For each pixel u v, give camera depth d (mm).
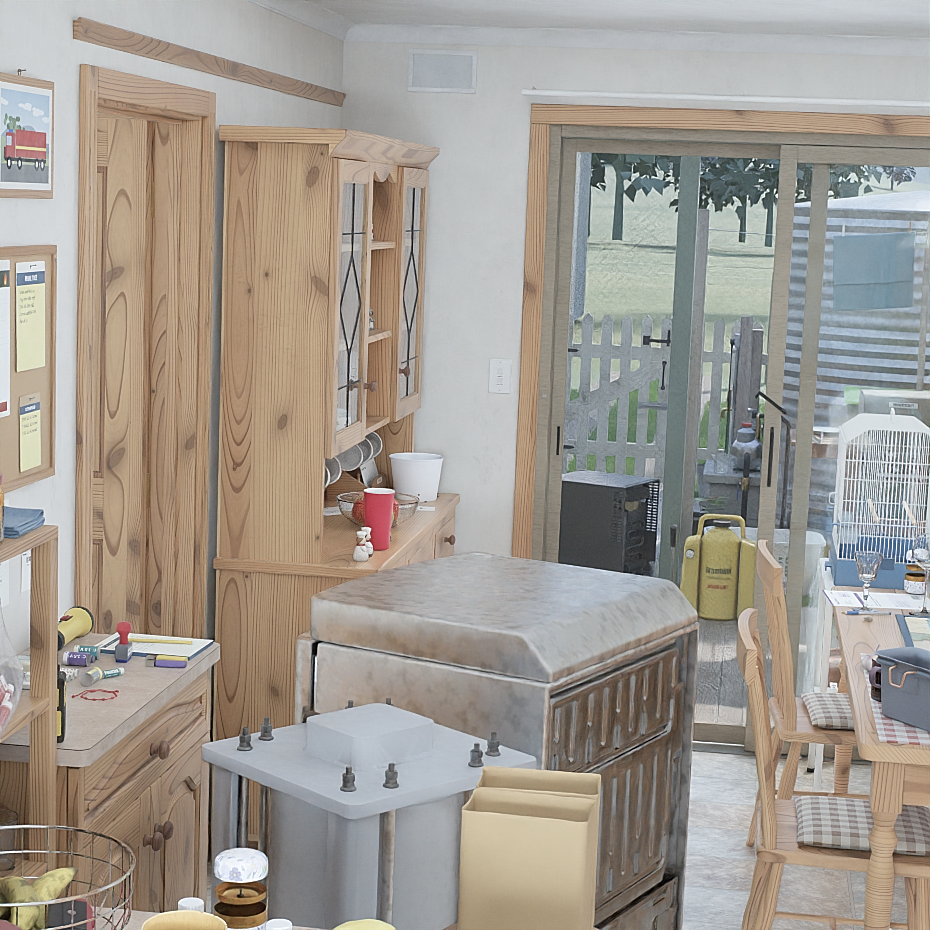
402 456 6211
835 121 6066
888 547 5635
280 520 5001
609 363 12308
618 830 4129
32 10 3636
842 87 6064
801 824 4207
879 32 5859
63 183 3850
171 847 3706
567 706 3850
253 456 4989
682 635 4373
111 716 3336
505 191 6275
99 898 3294
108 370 4844
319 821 3221
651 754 4240
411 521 5721
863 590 5468
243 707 5086
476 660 3842
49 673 3065
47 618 3053
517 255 6297
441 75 6251
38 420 3759
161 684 3565
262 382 4959
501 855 2770
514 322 6328
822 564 6043
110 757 3308
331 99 6127
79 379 3989
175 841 3730
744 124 6111
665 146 6267
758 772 4086
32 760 3090
